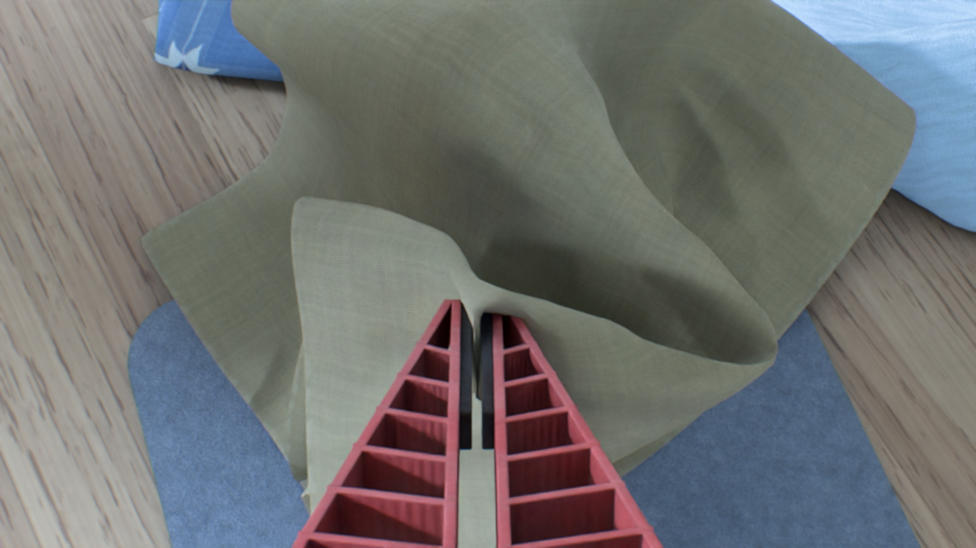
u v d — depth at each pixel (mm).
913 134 340
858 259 361
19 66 359
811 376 341
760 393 338
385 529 164
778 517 324
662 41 320
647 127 339
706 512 323
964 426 343
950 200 355
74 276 334
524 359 199
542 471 172
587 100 257
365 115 277
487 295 202
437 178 265
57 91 357
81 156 349
